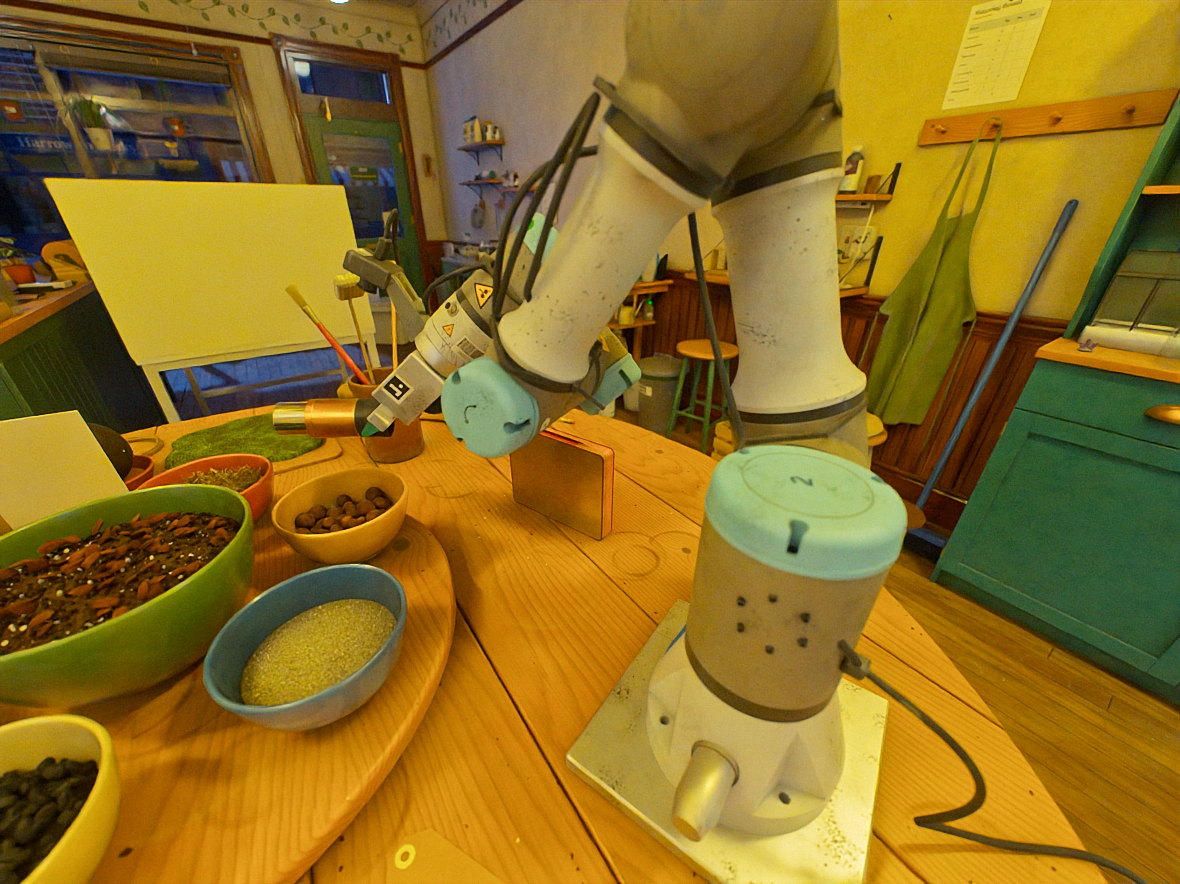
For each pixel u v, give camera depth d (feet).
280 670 0.943
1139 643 4.156
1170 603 3.925
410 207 17.592
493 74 12.712
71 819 0.707
